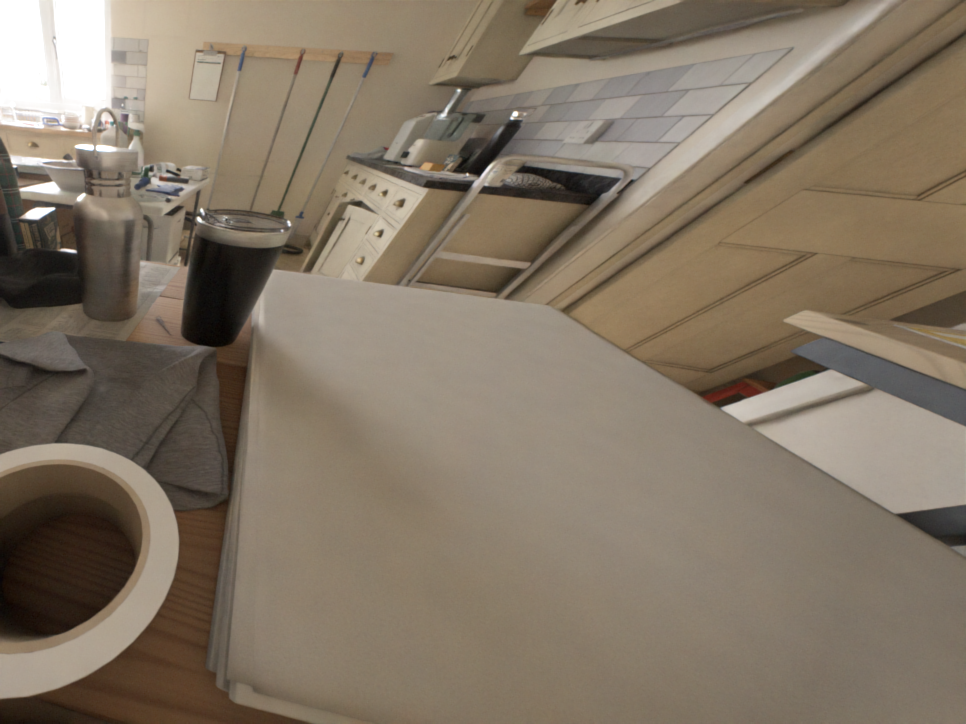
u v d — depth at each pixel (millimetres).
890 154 868
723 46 1014
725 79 977
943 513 256
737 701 144
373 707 134
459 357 364
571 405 308
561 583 178
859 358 310
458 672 145
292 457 234
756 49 937
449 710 135
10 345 338
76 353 342
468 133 1945
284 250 3071
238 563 175
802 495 241
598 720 135
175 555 123
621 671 149
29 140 2732
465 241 1385
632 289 1238
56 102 2984
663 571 188
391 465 235
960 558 208
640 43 1174
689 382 1477
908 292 1069
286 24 2255
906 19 735
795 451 673
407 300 487
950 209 912
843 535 216
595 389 333
